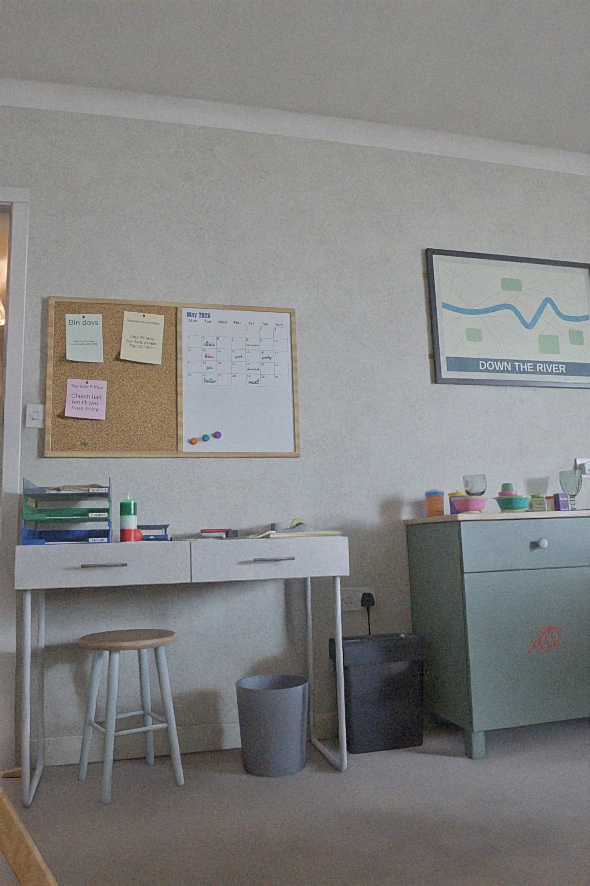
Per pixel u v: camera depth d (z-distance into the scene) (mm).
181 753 2261
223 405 2486
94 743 2196
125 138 2570
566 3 2146
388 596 2543
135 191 2546
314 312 2651
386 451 2634
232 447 2470
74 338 2388
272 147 2721
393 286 2757
